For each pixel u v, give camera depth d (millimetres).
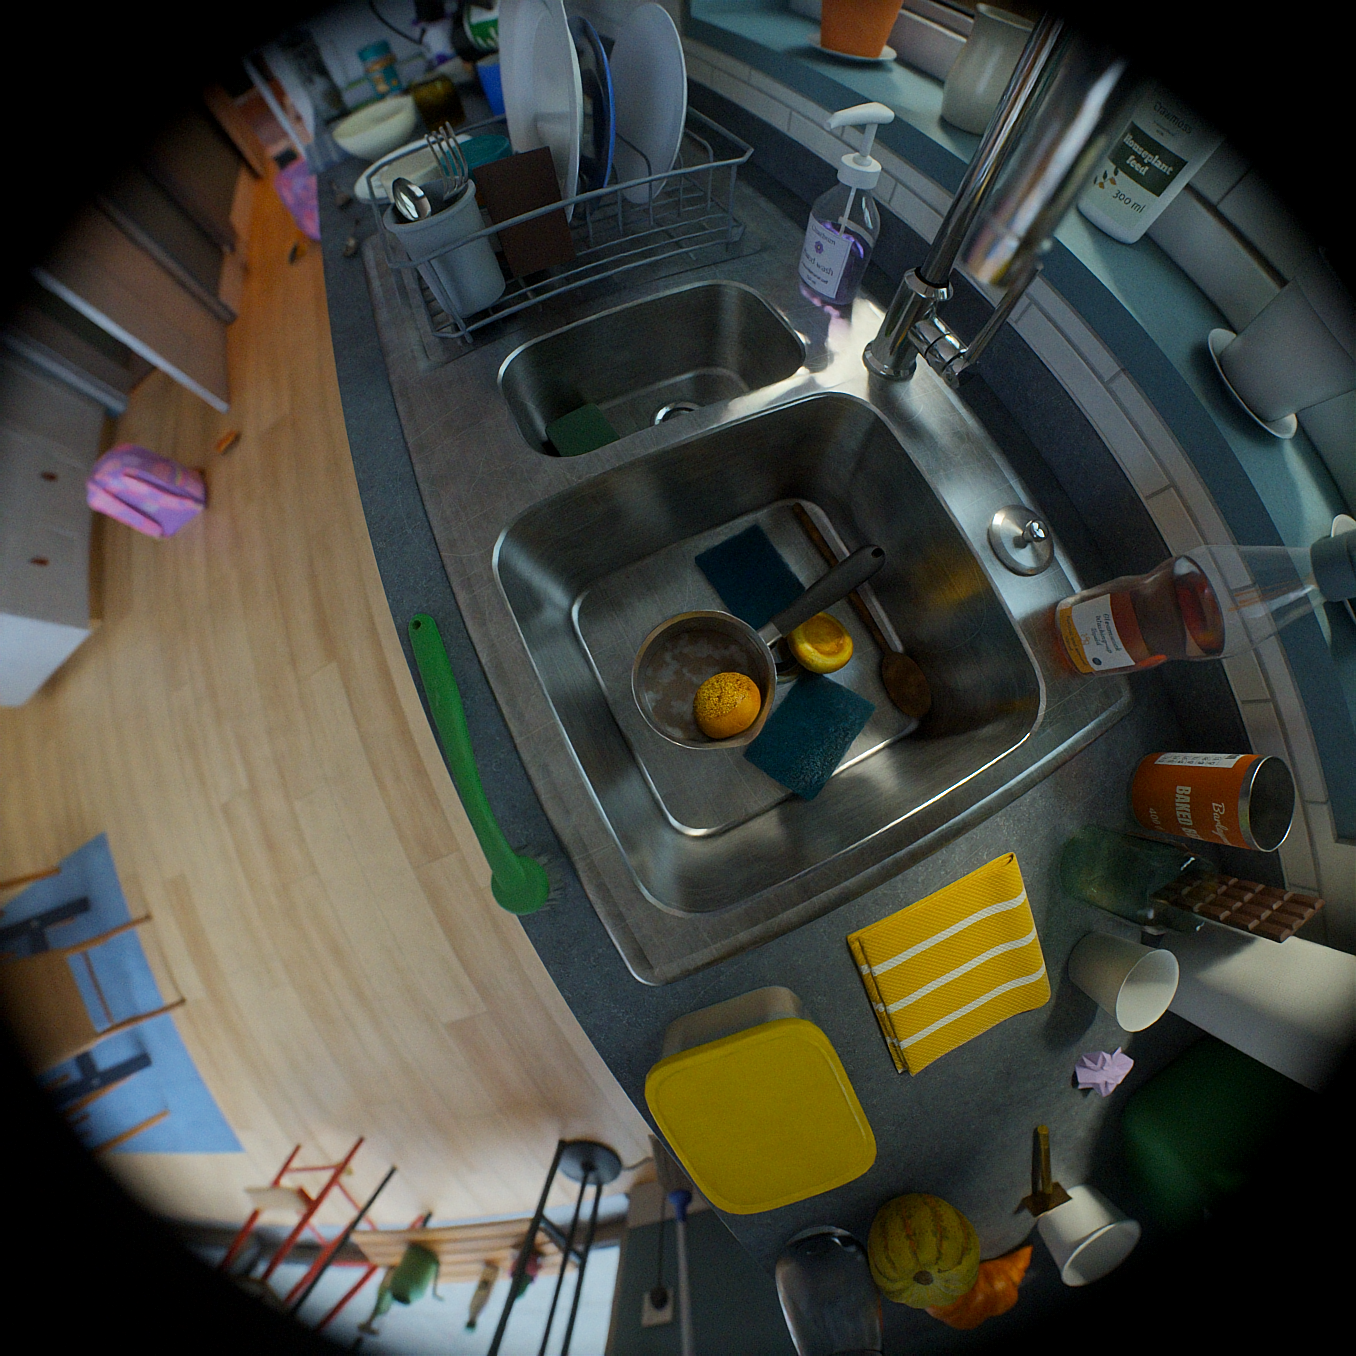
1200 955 231
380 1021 1095
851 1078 268
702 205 372
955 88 206
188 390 1482
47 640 1073
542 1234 727
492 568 325
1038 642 309
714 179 394
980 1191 242
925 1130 257
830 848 308
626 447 337
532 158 247
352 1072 1063
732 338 429
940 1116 259
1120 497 279
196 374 1242
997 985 270
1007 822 294
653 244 360
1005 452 335
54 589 1078
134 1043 1038
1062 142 57
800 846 336
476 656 318
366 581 1291
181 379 1171
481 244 291
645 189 352
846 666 483
